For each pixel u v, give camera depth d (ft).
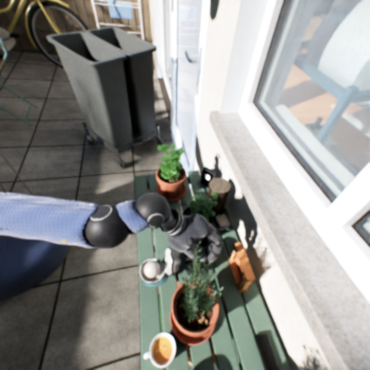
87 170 6.888
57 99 9.353
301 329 1.993
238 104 3.235
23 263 4.390
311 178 2.141
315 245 1.941
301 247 1.918
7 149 7.242
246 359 2.158
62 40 5.804
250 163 2.589
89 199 6.172
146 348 2.155
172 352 2.045
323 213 1.943
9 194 1.748
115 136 6.418
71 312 4.433
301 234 2.001
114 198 6.245
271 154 2.583
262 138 2.738
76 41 6.012
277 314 2.338
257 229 2.507
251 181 2.396
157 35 10.258
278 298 2.272
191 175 3.672
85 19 11.248
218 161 3.555
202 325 2.017
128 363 4.002
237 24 2.558
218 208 3.032
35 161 6.989
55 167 6.882
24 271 4.374
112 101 5.745
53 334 4.223
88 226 1.483
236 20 2.546
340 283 1.751
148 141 8.040
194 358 2.131
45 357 4.035
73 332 4.242
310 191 2.055
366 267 1.658
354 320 1.602
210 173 3.284
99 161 7.184
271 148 2.572
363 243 1.728
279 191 2.325
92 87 5.542
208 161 4.112
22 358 4.031
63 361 4.004
